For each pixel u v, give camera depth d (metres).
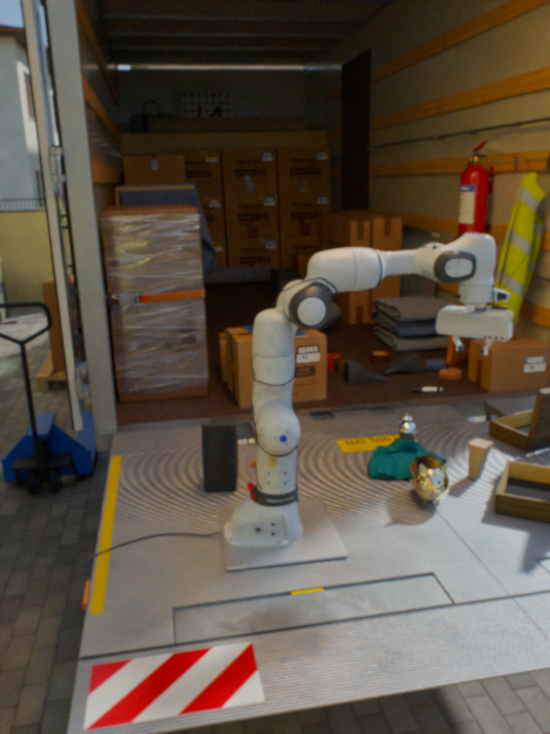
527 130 3.120
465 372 3.267
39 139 2.293
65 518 3.663
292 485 1.751
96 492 3.962
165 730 1.182
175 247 2.799
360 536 1.801
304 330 2.953
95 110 3.339
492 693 2.348
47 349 7.456
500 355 2.907
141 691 1.272
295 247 6.476
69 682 2.454
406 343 3.662
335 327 4.327
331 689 1.265
